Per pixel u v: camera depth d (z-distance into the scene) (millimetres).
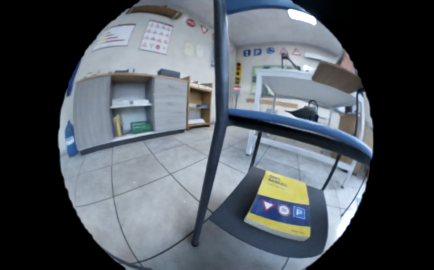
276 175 385
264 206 240
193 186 552
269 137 1821
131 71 975
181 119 1482
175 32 1170
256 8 58
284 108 2263
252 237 171
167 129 1342
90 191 258
